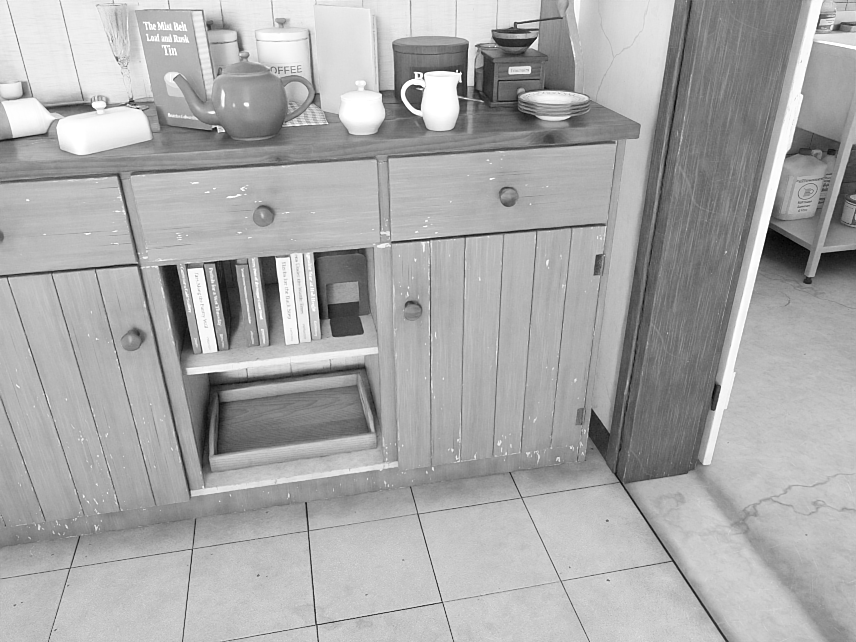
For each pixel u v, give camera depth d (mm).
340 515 1671
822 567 1521
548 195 1426
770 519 1647
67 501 1539
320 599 1460
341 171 1316
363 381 2011
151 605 1450
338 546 1586
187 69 1316
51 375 1391
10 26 1489
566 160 1398
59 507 1542
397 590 1478
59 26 1508
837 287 2720
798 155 2860
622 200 1612
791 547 1571
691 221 1432
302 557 1559
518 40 1482
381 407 1618
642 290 1538
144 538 1612
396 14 1633
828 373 2190
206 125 1354
